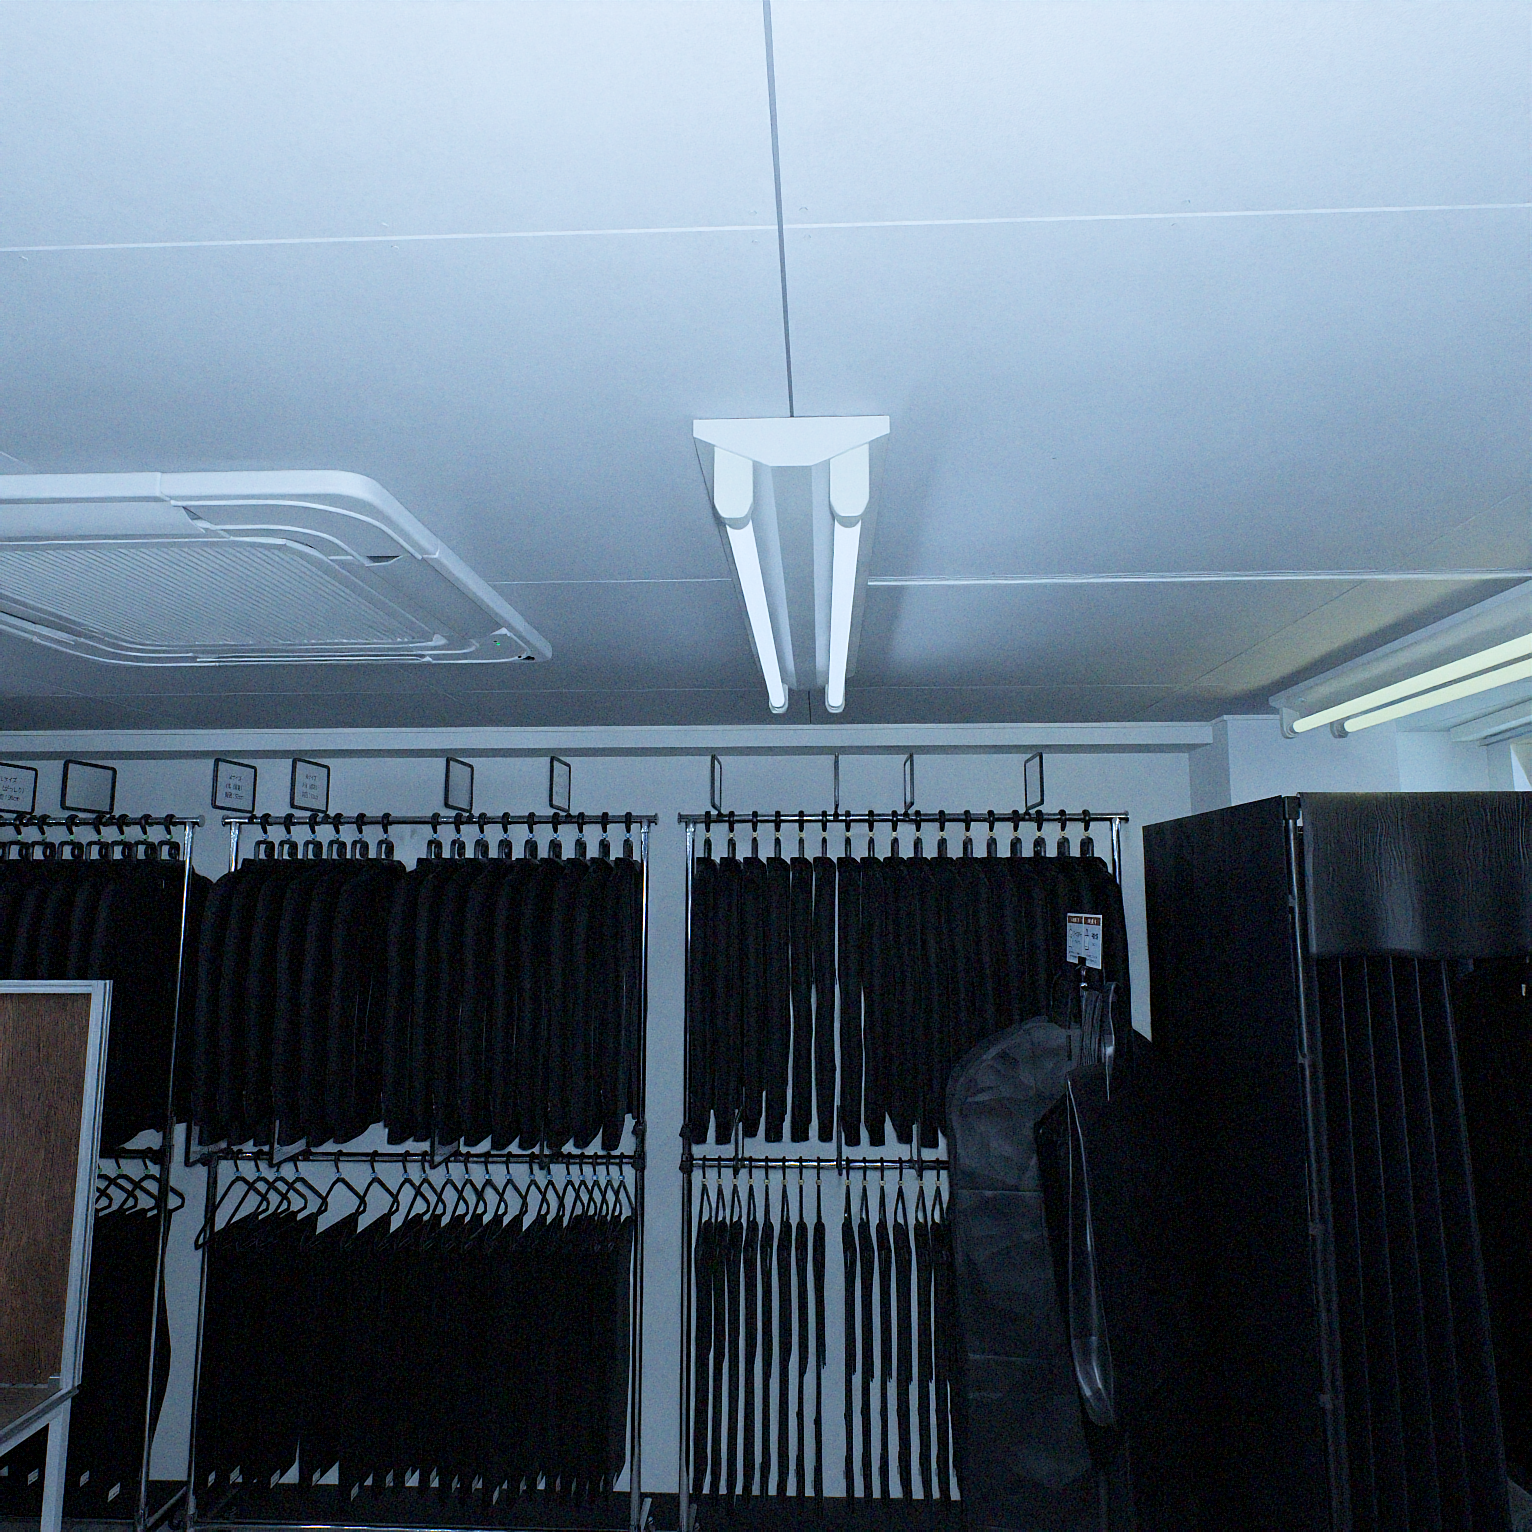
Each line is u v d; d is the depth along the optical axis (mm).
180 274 927
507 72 700
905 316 994
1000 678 2629
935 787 3522
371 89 715
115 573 1672
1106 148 771
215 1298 3024
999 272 924
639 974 3186
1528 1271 2735
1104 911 2896
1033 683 2690
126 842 3337
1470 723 3266
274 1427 3010
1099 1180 1935
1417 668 2275
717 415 1197
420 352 1059
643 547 1647
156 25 662
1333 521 1535
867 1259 3068
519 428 1230
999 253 897
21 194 821
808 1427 3280
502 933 2933
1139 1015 3396
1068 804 3494
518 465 1335
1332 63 693
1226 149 772
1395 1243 2109
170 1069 3214
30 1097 2732
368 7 649
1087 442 1269
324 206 836
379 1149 3450
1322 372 1100
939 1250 2914
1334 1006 2159
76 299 965
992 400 1161
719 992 2844
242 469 1347
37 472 1358
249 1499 3319
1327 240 879
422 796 3597
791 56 687
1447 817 2157
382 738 3396
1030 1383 2294
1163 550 1662
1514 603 1865
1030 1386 2294
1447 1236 2119
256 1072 2914
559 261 908
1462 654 2129
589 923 2943
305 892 3038
